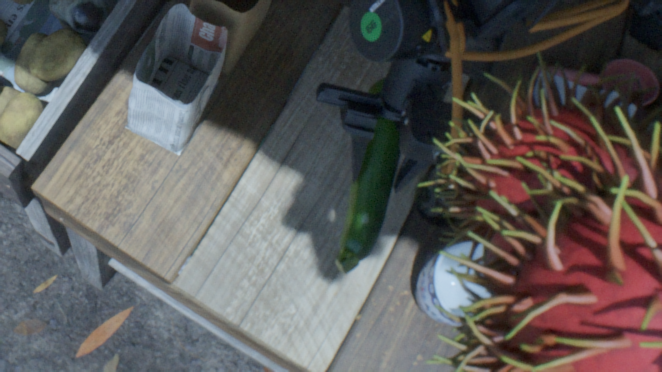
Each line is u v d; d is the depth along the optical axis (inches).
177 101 32.59
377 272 28.25
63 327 56.80
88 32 35.32
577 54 32.88
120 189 30.64
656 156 2.87
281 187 30.40
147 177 30.87
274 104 32.36
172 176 30.85
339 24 34.32
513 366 2.99
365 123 23.75
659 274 2.49
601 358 2.63
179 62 33.57
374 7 21.21
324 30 34.19
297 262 28.69
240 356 55.01
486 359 3.43
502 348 3.11
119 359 55.32
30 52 34.62
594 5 25.27
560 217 3.57
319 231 29.32
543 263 3.20
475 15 20.86
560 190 3.40
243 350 46.31
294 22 34.46
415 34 20.42
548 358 2.89
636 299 2.58
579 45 33.13
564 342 2.68
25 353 55.76
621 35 33.31
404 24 20.17
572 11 23.56
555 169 4.38
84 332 56.55
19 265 59.58
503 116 31.46
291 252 28.93
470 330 3.51
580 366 2.72
